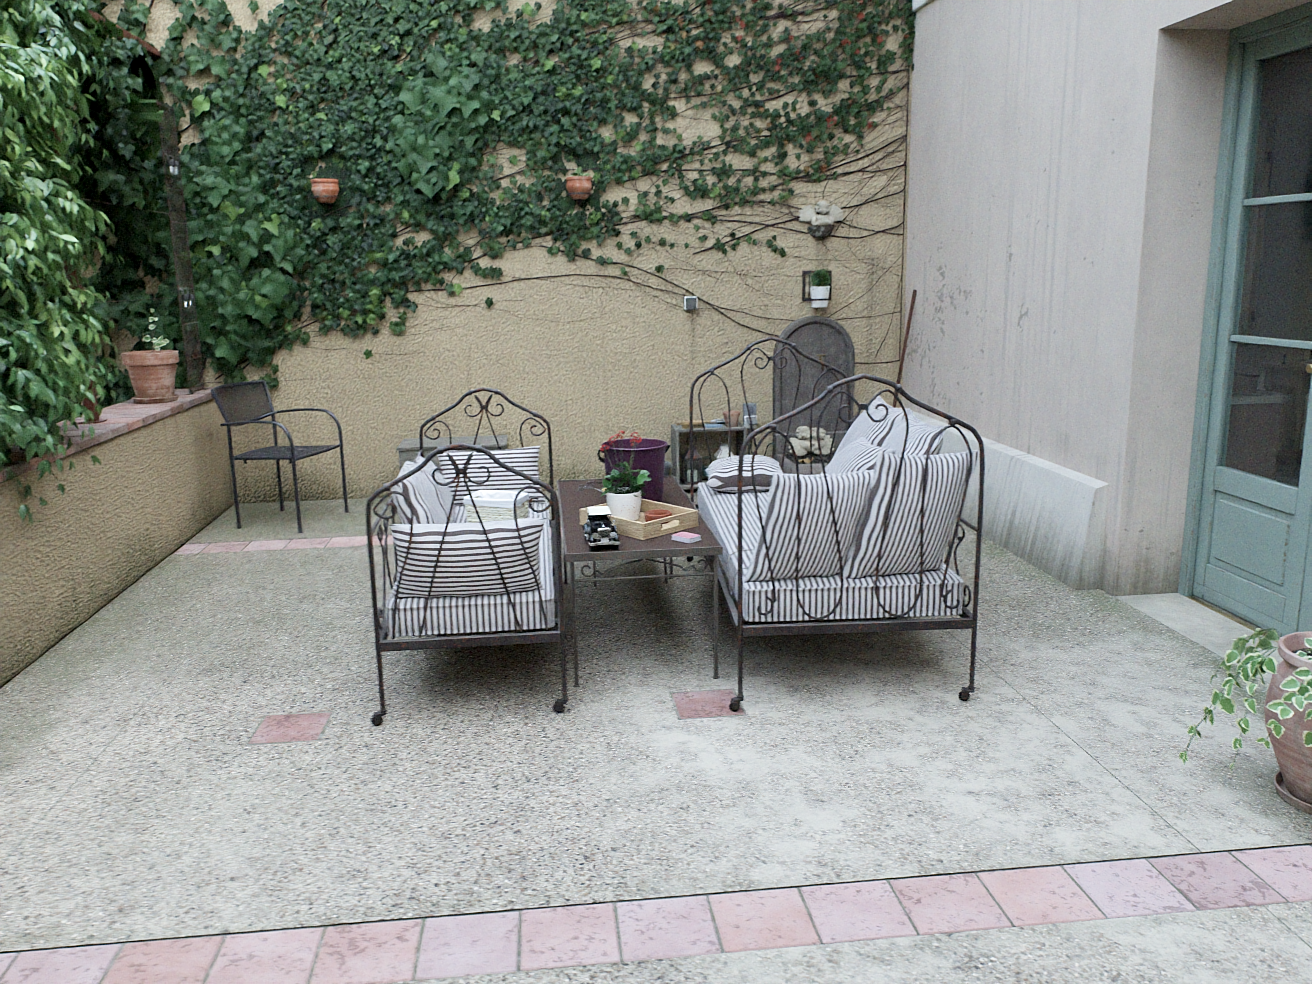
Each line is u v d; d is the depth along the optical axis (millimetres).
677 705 3564
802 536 3419
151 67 5932
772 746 3249
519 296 6778
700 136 6681
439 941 2335
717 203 6792
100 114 5874
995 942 2293
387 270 6612
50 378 4044
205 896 2520
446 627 3449
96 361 6536
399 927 2388
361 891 2528
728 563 3953
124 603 4803
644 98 6614
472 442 6602
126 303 6394
